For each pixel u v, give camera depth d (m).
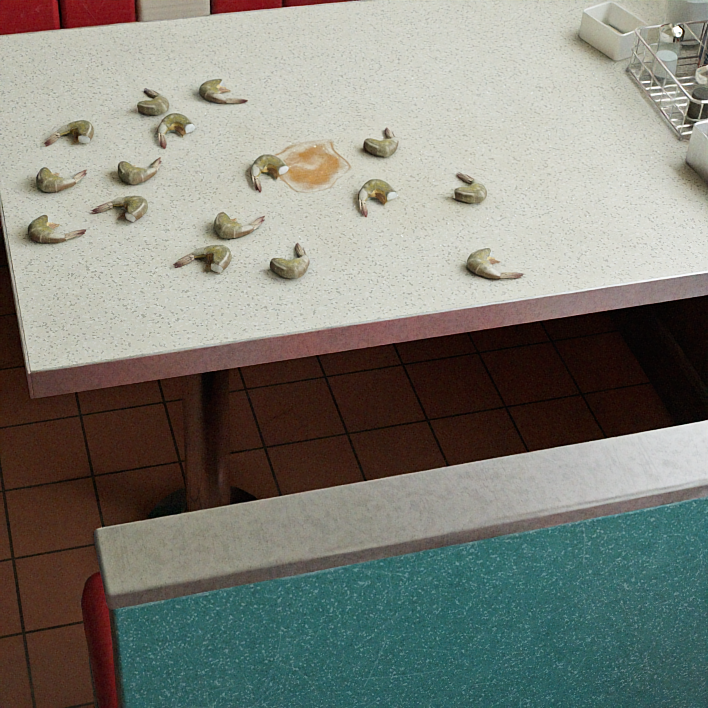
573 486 1.070
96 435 2.545
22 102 1.956
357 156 1.901
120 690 1.059
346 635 1.087
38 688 2.152
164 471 2.490
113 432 2.553
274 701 1.120
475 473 1.075
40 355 1.587
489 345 2.776
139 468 2.492
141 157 1.874
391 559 1.039
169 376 1.625
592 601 1.150
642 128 1.987
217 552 1.006
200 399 2.130
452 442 2.578
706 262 1.771
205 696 1.090
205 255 1.723
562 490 1.066
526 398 2.672
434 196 1.844
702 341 2.524
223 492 2.286
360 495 1.052
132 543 1.008
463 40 2.138
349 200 1.828
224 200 1.814
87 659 2.195
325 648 1.091
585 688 1.239
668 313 2.636
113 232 1.755
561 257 1.764
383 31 2.145
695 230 1.819
